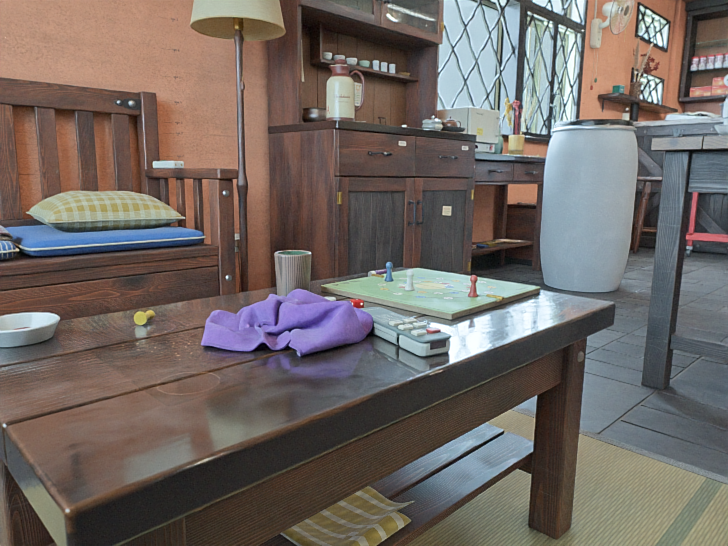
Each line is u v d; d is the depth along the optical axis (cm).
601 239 304.7
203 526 47.3
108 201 171.0
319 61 262.5
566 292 314.0
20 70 187.2
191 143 233.3
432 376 60.2
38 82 186.2
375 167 241.3
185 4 223.8
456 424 73.0
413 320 71.8
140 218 174.2
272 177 259.4
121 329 75.2
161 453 42.0
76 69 199.1
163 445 43.2
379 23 264.4
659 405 158.4
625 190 302.8
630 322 249.9
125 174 210.9
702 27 630.4
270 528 52.6
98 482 37.9
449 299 91.0
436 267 282.7
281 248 260.5
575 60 467.7
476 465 95.1
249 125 251.7
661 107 556.8
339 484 58.6
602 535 99.7
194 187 191.7
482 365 67.2
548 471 97.8
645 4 545.9
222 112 241.5
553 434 96.3
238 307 88.4
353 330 69.4
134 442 43.6
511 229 411.5
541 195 377.0
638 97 527.4
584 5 456.1
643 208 474.4
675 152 160.0
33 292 144.1
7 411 49.0
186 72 227.8
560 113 476.7
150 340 70.4
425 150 263.4
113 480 38.2
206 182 240.5
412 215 262.9
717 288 331.1
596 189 300.6
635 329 238.3
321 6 239.4
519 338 73.4
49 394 52.9
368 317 74.3
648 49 565.9
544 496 98.9
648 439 137.6
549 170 319.6
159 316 82.3
